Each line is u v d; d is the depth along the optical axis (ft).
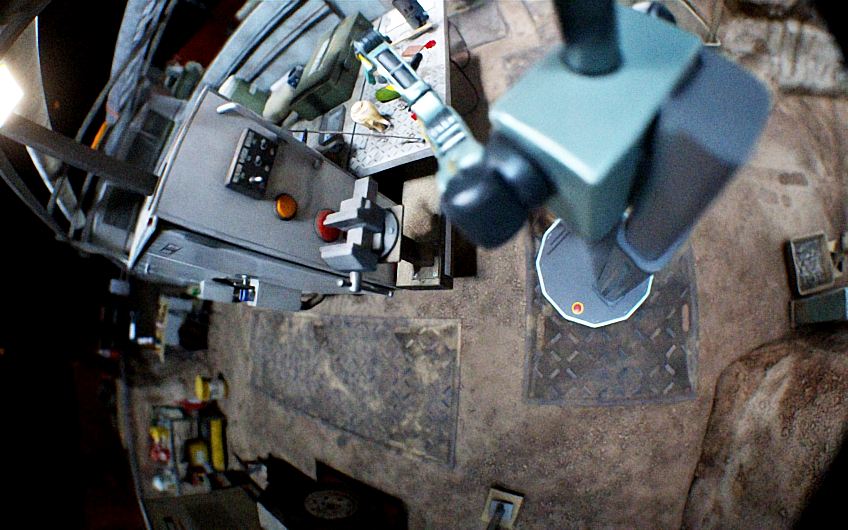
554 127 0.817
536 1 5.861
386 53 1.884
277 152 2.393
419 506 4.240
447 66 3.075
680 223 0.770
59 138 0.771
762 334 1.906
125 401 7.133
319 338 6.859
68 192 3.197
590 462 3.052
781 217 1.918
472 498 3.816
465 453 4.203
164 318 8.962
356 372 5.935
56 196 2.346
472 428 4.295
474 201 1.045
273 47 4.962
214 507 3.420
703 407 2.285
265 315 8.583
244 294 3.792
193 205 1.697
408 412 5.009
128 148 5.715
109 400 7.847
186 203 1.647
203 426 8.483
